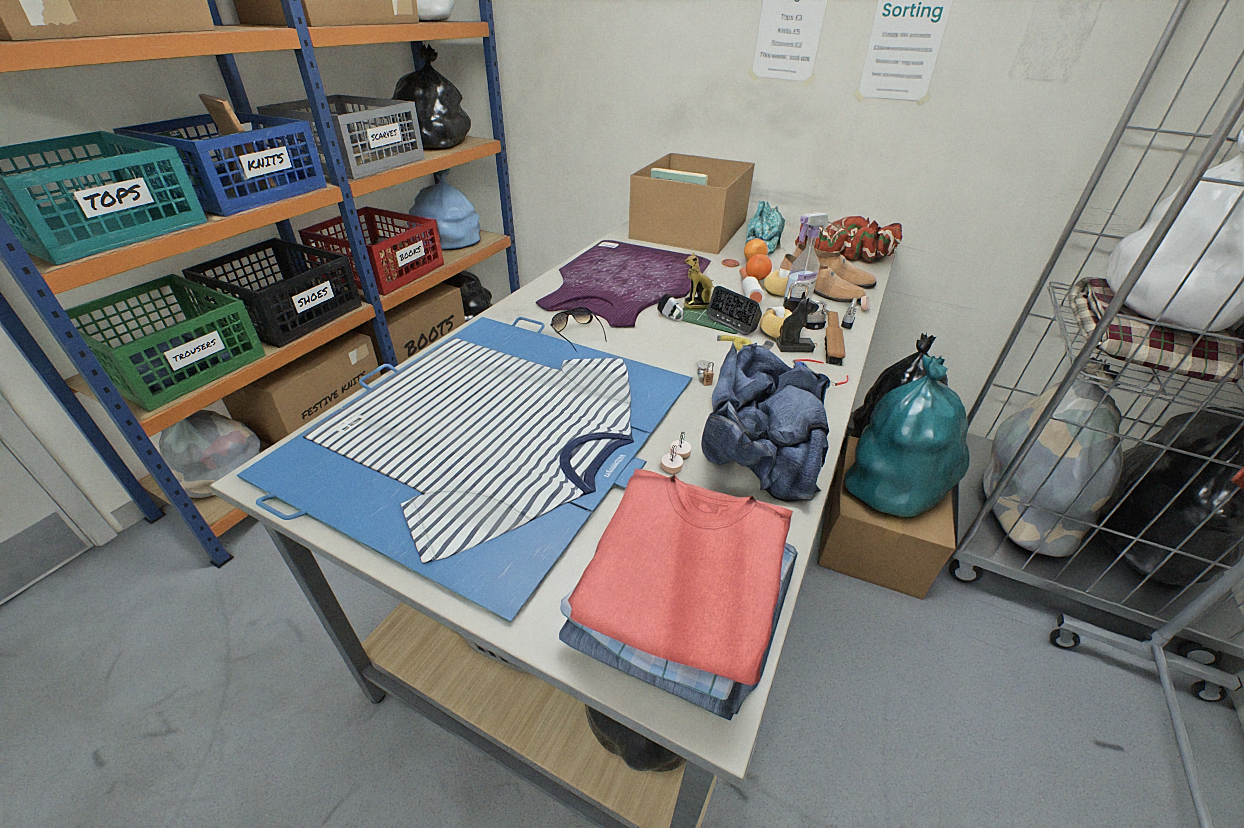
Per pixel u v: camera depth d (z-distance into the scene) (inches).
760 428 38.61
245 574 70.48
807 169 78.45
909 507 64.41
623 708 26.00
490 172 103.99
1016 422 69.37
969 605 69.28
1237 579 50.84
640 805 44.60
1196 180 40.31
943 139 69.12
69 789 50.54
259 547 73.99
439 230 95.15
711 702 25.08
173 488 63.08
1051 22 58.76
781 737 56.30
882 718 57.98
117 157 50.18
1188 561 60.51
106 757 52.88
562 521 34.74
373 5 68.54
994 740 56.31
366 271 78.50
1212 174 48.72
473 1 87.23
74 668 59.84
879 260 72.86
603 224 98.93
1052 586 64.88
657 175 70.34
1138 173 62.16
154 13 49.76
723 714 25.13
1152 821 50.49
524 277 114.56
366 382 86.61
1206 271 47.40
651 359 51.33
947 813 51.02
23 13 42.29
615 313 57.26
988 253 73.70
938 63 65.22
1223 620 60.67
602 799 44.89
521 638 28.74
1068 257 69.73
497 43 89.30
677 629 25.60
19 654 60.84
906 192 74.28
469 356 49.95
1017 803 51.71
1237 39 53.06
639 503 31.66
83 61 45.40
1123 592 63.55
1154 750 55.57
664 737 25.05
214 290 66.49
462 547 32.78
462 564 31.93
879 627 66.61
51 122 57.16
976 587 71.48
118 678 59.16
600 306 59.32
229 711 56.86
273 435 78.88
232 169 63.72
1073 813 51.04
